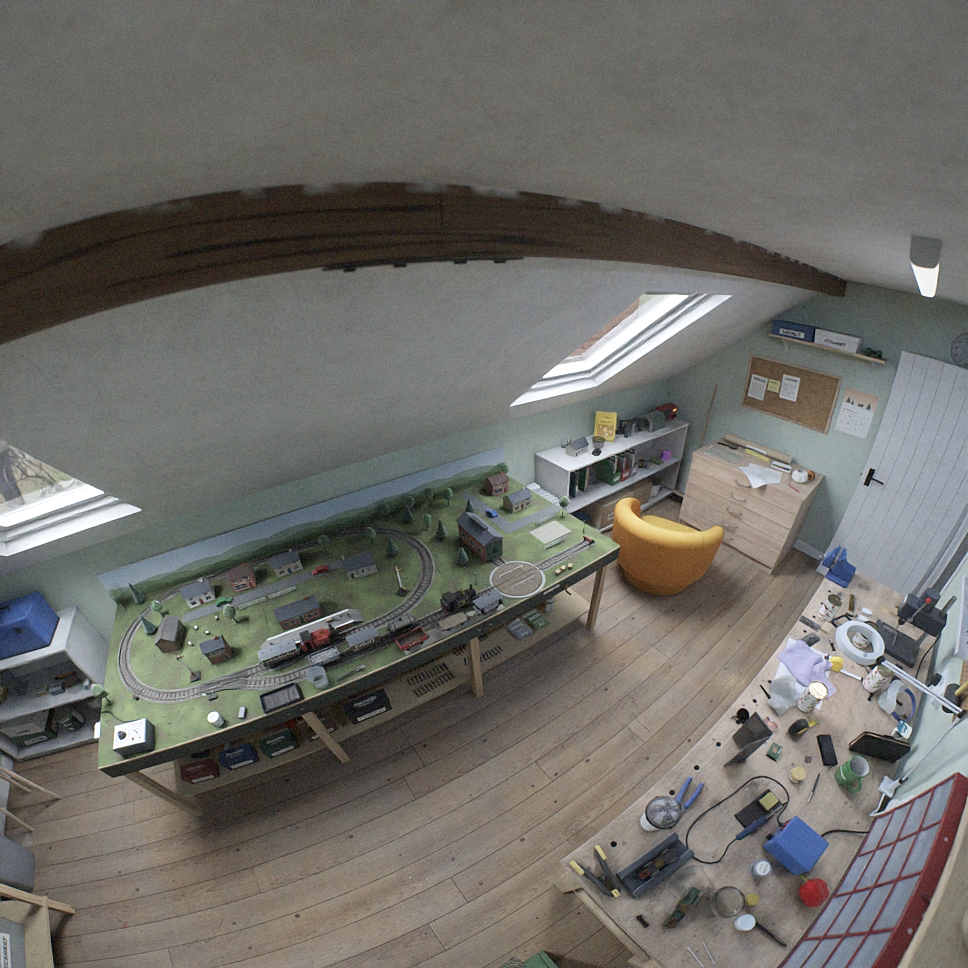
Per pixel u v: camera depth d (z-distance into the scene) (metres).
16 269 0.281
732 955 0.411
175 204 0.373
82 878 0.784
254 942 0.801
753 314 2.252
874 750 0.763
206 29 0.102
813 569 2.736
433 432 2.318
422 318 1.028
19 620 1.161
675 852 0.690
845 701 0.990
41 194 0.200
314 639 1.531
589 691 2.085
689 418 3.659
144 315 0.555
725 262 1.069
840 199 0.392
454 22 0.141
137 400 0.772
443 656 2.189
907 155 0.189
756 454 2.973
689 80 0.190
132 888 0.850
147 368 0.692
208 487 1.598
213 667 1.431
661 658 2.235
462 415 2.195
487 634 2.331
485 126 0.317
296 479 2.109
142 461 1.065
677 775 0.919
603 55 0.174
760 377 2.894
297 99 0.211
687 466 3.849
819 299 2.259
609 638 2.429
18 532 1.131
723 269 1.076
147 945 0.626
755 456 2.986
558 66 0.194
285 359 0.939
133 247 0.366
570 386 2.649
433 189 0.553
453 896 1.109
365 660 1.525
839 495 2.564
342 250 0.527
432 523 2.420
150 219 0.363
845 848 0.559
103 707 1.139
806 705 0.992
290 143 0.298
